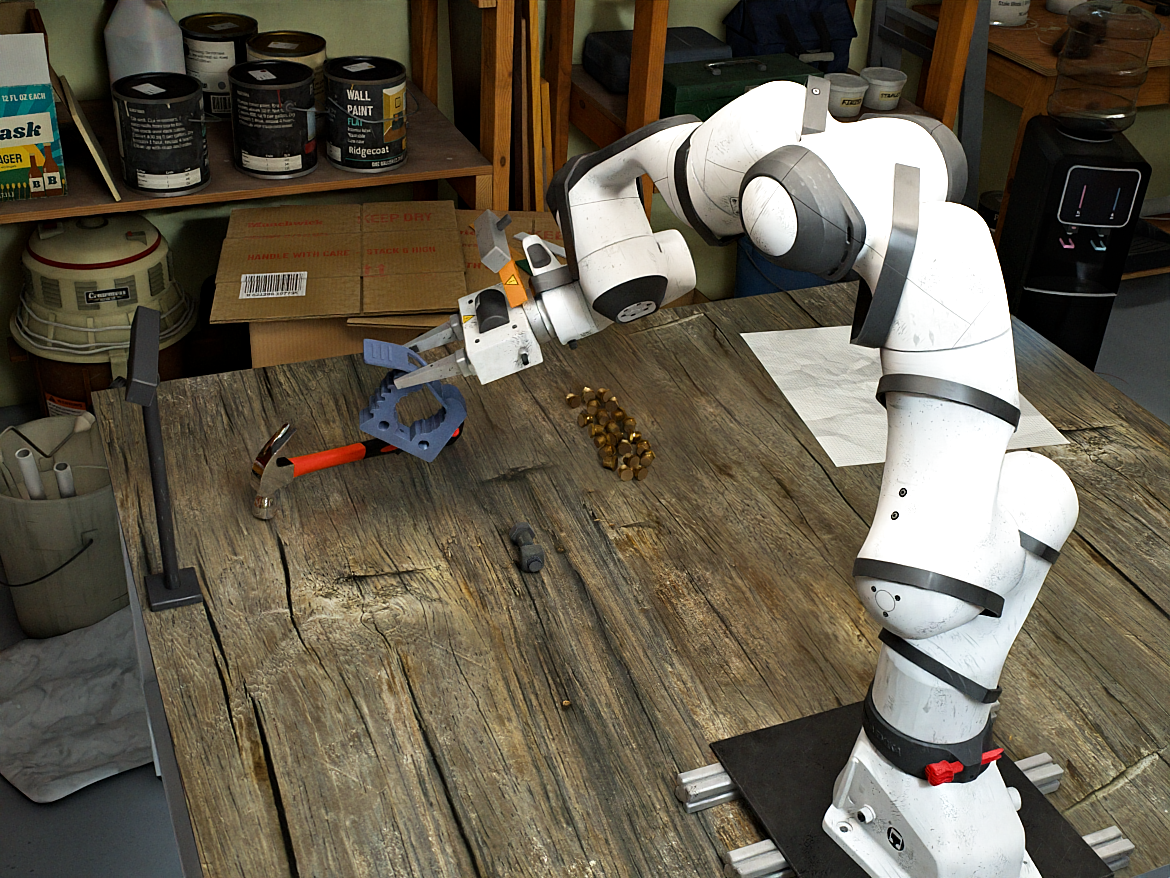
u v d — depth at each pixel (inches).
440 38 133.64
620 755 58.46
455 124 129.81
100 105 121.69
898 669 49.93
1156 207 177.48
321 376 83.78
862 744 52.73
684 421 81.98
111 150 112.92
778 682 62.98
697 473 77.29
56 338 116.78
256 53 113.55
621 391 84.52
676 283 62.28
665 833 54.98
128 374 57.32
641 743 59.14
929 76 133.60
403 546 69.88
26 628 105.69
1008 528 46.23
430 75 129.59
